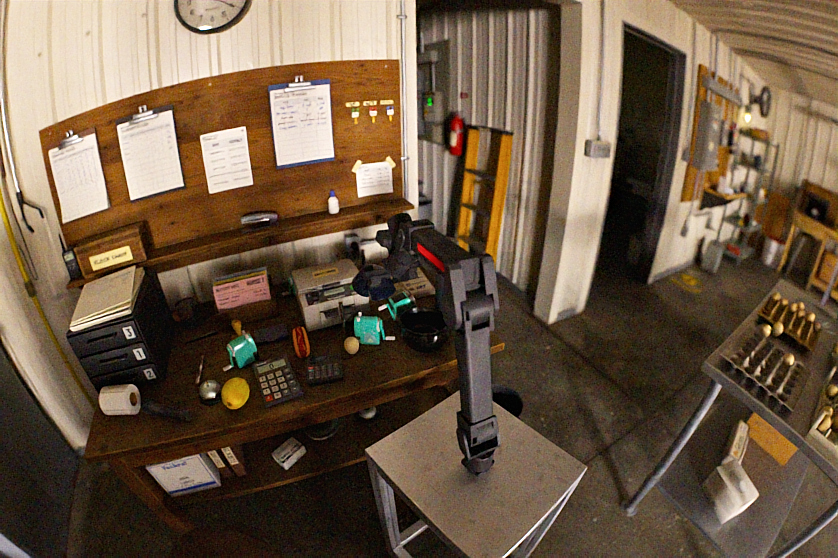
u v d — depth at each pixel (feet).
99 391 2.719
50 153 2.563
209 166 3.720
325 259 5.117
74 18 2.038
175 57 2.989
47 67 2.112
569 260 7.501
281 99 3.701
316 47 3.681
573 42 5.176
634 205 14.510
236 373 3.249
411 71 4.260
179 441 2.510
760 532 2.452
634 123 18.482
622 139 19.017
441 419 2.829
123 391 2.525
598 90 5.740
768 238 10.855
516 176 8.272
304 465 3.647
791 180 9.944
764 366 2.484
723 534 2.654
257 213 4.105
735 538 2.542
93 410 4.275
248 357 3.326
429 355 3.516
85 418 4.195
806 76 5.521
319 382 3.153
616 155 20.573
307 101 3.847
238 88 3.451
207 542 2.581
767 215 11.496
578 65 5.296
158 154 3.321
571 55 5.340
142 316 2.908
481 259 1.989
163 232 3.790
